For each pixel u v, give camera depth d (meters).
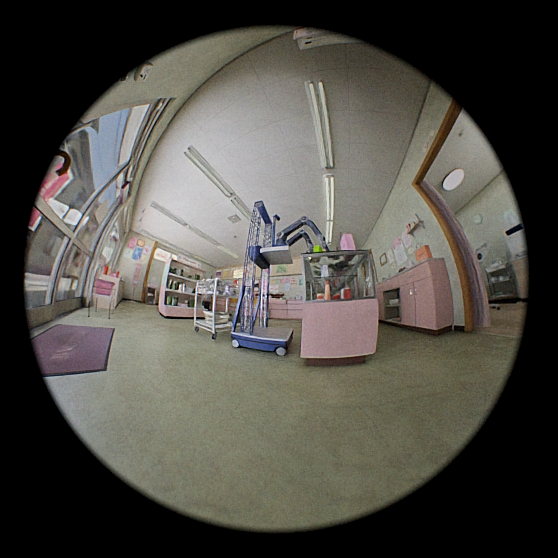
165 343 0.645
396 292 1.505
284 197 1.907
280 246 1.268
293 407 0.293
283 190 1.733
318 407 0.272
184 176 1.062
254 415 0.239
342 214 2.132
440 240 0.389
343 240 0.960
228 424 0.169
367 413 0.150
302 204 2.057
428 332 0.446
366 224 2.225
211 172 1.142
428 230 0.547
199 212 2.081
